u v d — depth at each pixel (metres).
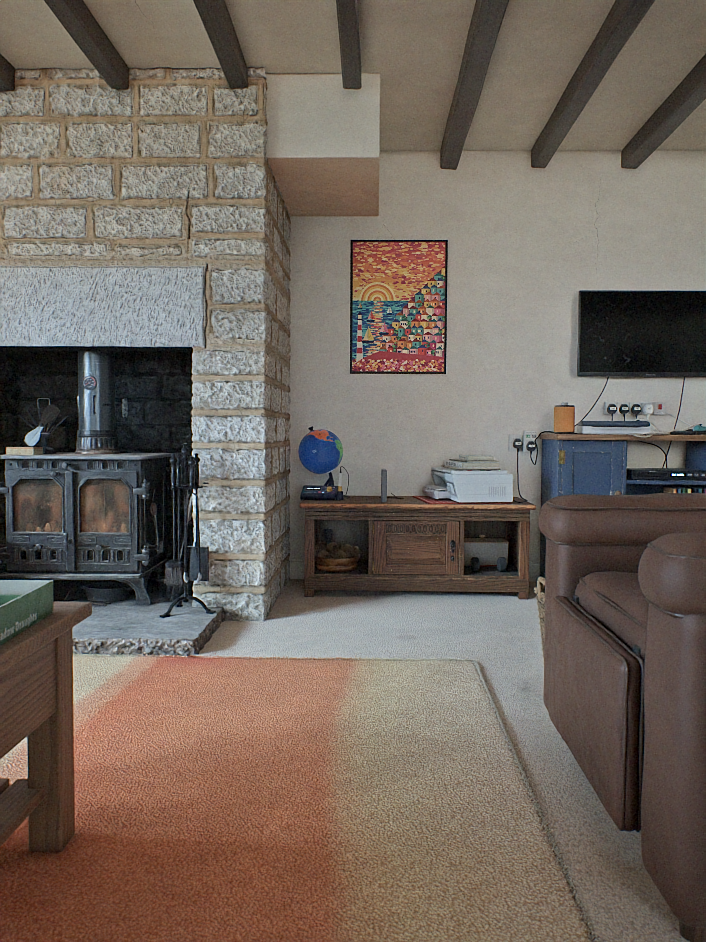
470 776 1.671
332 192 3.441
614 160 3.786
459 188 3.809
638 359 3.717
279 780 1.648
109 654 2.580
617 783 1.275
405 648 2.678
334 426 3.882
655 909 1.220
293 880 1.281
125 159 2.969
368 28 2.652
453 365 3.853
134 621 2.807
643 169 3.785
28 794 1.338
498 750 1.809
